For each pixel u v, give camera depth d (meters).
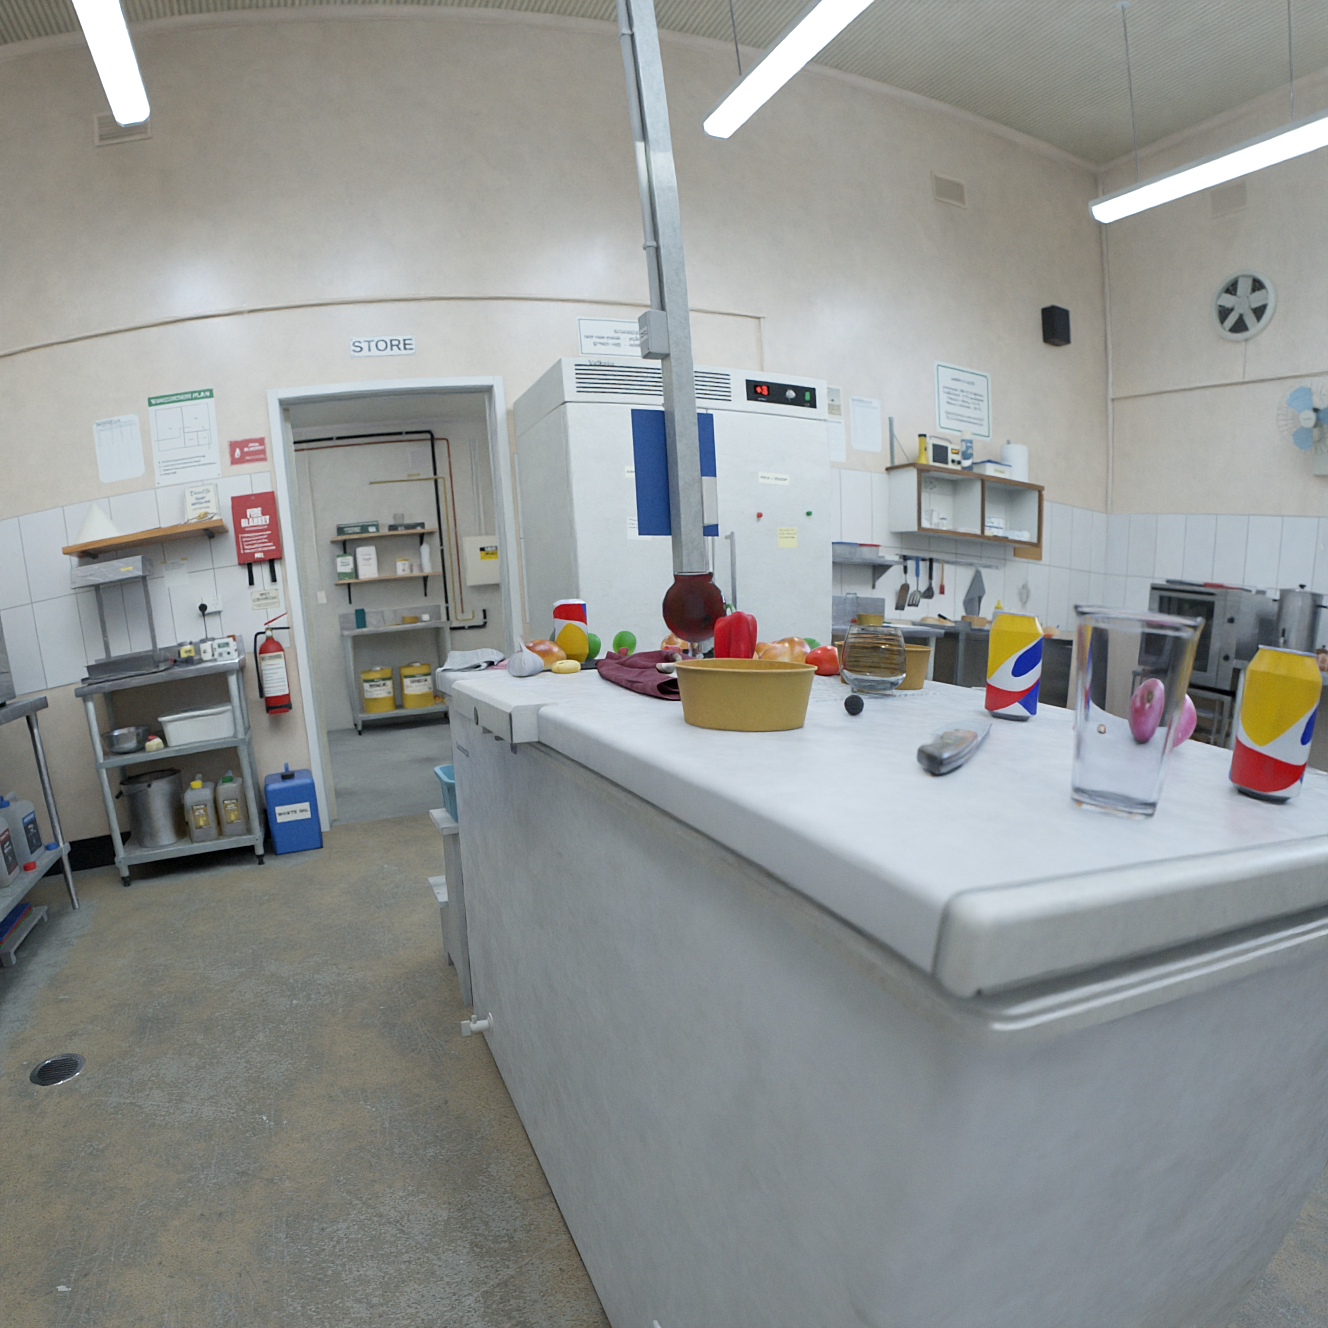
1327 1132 0.528
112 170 2.344
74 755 3.478
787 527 2.861
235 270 2.668
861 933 0.424
